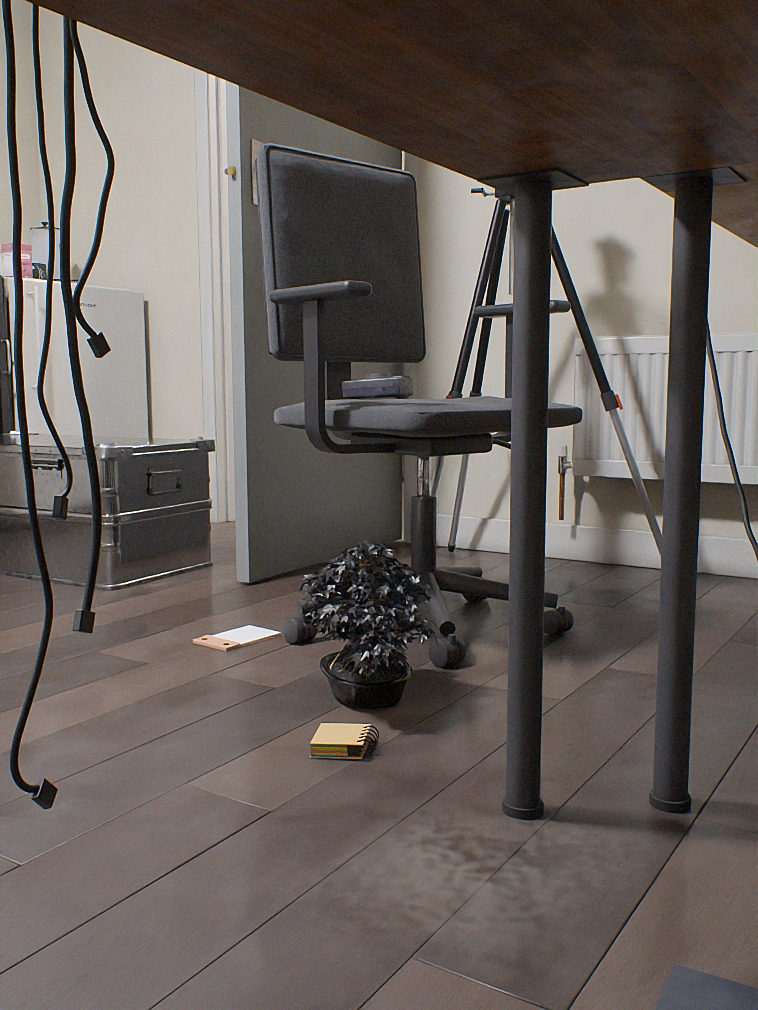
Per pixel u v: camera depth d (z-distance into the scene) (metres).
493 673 1.618
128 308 3.375
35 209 3.728
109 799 1.129
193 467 2.510
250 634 1.855
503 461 2.757
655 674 1.609
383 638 1.365
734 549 2.411
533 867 0.966
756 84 0.684
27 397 3.044
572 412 1.826
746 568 2.400
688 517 1.046
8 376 3.055
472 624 1.949
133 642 1.825
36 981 0.784
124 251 3.518
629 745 1.291
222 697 1.498
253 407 2.302
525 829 1.049
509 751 1.077
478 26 0.572
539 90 0.696
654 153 0.887
